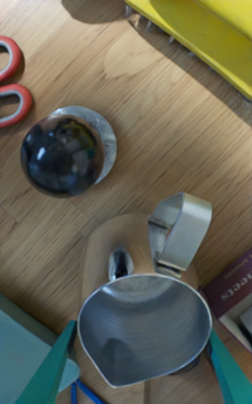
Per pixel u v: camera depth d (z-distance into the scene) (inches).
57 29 9.53
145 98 10.13
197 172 10.71
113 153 10.09
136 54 9.80
